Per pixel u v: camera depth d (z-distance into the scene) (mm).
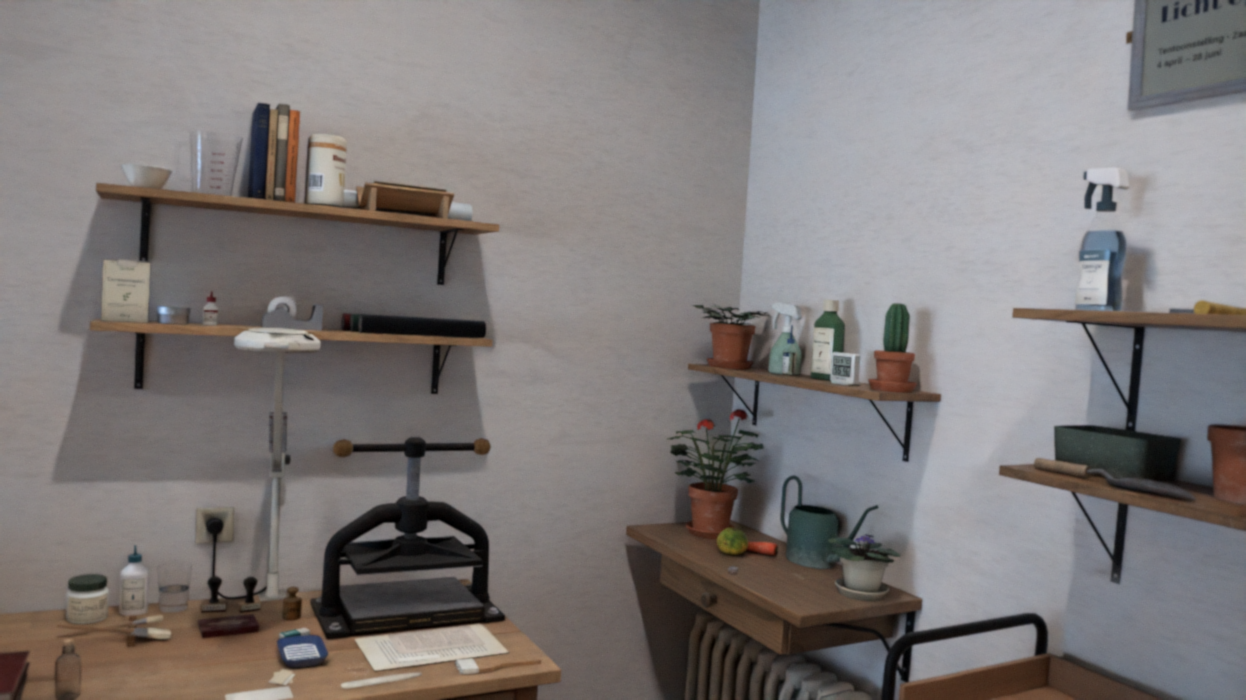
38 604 1882
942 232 1991
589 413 2475
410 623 1917
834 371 2103
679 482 2629
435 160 2223
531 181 2346
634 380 2534
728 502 2434
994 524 1837
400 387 2223
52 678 1553
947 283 1974
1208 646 1441
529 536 2416
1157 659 1517
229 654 1725
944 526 1955
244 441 2060
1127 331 1593
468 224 2100
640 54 2469
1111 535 1605
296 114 1922
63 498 1892
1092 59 1671
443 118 2225
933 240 2014
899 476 2081
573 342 2436
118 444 1936
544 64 2340
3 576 1848
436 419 2272
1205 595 1450
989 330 1868
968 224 1927
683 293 2589
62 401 1879
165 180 1854
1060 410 1710
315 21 2066
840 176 2302
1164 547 1516
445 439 2287
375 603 1959
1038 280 1765
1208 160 1472
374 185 1995
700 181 2590
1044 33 1767
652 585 2611
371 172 2152
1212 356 1457
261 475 2082
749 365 2465
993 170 1871
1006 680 1592
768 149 2583
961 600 1904
